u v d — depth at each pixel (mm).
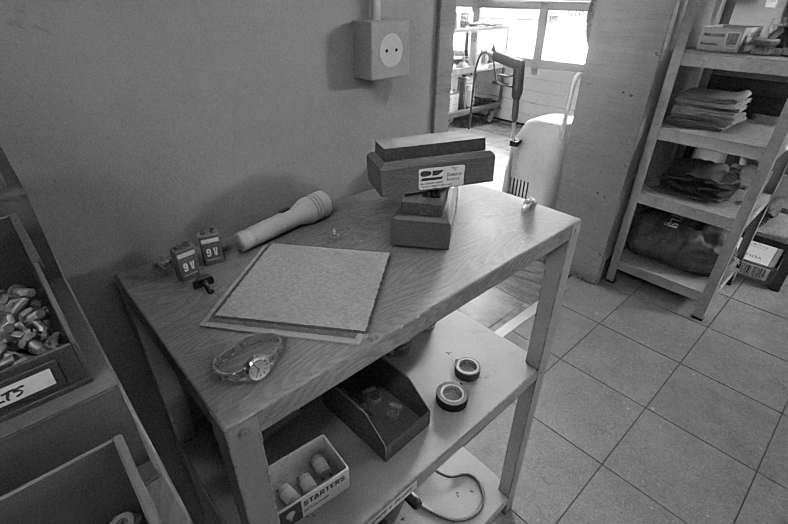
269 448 740
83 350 283
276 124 691
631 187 1893
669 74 1612
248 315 517
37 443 241
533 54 4091
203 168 641
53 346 262
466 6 4426
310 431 768
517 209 777
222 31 588
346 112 770
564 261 764
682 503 1177
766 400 1473
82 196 553
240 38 607
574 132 1870
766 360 1632
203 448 740
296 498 643
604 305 1913
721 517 1146
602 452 1306
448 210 654
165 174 609
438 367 899
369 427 715
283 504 657
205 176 647
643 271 1930
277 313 520
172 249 565
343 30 706
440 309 552
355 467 711
